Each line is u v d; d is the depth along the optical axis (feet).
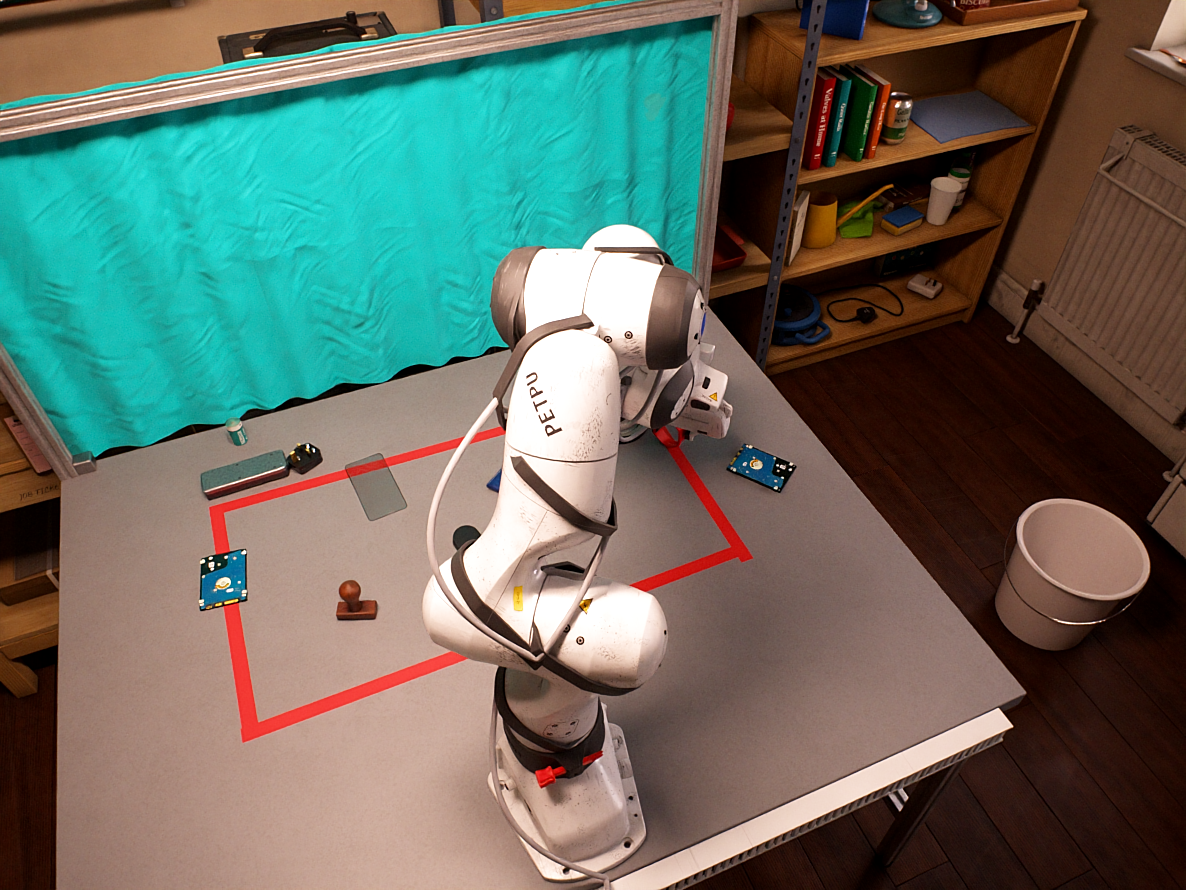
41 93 5.600
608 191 5.247
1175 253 7.151
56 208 4.079
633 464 4.961
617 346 2.791
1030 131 7.872
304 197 4.519
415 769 3.738
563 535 2.699
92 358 4.615
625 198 5.288
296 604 4.327
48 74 5.544
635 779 3.700
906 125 7.497
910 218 8.326
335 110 4.281
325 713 3.921
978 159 8.634
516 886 3.406
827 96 6.871
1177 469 7.790
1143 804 5.853
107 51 5.585
